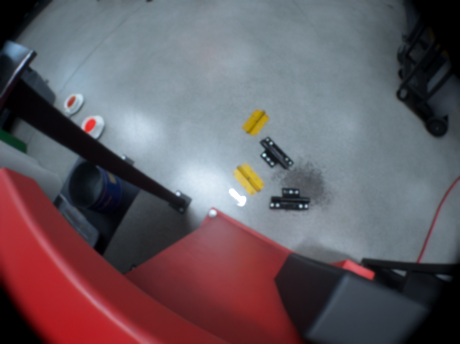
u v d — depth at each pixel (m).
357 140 0.985
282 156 0.978
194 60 1.194
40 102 0.207
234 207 0.947
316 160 0.975
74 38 1.465
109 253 0.924
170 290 0.105
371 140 0.978
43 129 0.231
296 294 0.157
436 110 0.854
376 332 0.090
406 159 0.931
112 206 0.598
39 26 1.798
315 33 1.209
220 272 0.185
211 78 1.144
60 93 1.259
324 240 0.872
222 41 1.225
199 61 1.189
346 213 0.895
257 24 1.257
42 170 0.893
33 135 1.184
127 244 0.932
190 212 0.955
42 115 0.219
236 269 0.223
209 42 1.231
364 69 1.107
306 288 0.146
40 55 1.502
